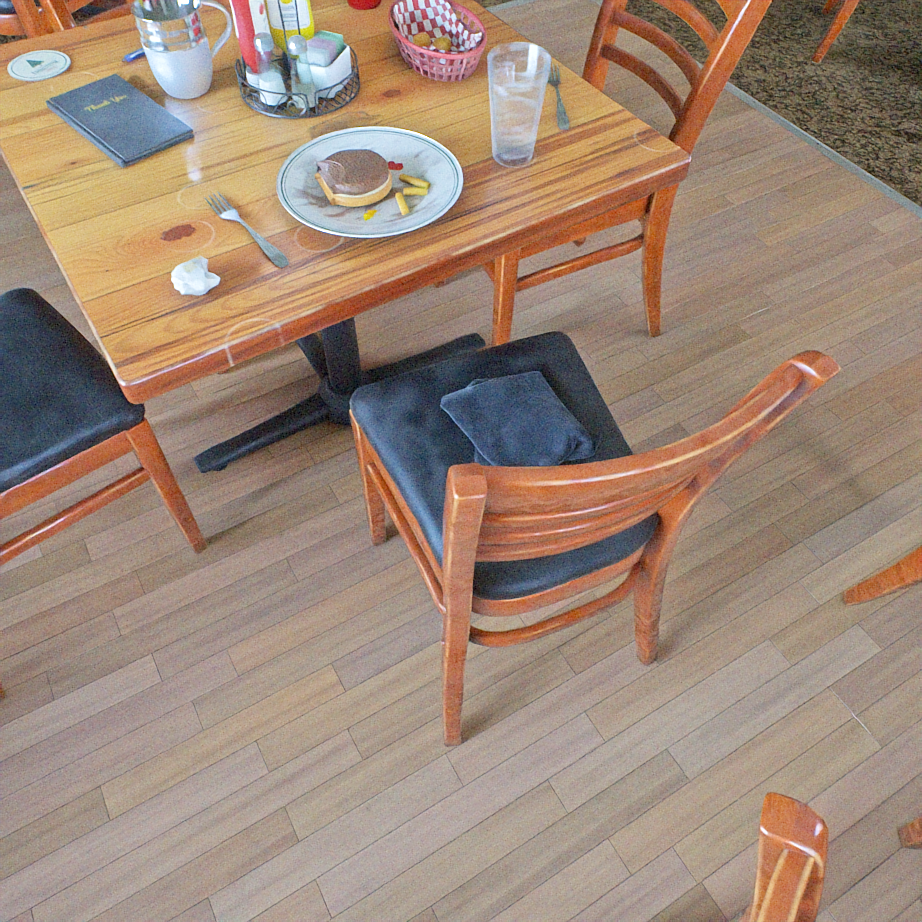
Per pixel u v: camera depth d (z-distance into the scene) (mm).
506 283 1683
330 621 1554
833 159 2538
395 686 1476
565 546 990
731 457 981
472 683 1482
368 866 1294
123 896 1266
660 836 1327
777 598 1596
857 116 2696
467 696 1466
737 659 1517
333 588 1598
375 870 1291
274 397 1905
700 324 2076
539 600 1147
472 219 1112
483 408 1240
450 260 1071
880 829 1339
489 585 1094
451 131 1247
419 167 1168
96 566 1622
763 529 1695
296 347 2008
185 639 1528
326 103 1292
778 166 2516
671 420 1876
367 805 1350
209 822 1332
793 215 2363
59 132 1230
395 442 1229
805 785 1380
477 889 1276
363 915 1253
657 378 1958
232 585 1599
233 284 1024
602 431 1244
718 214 2363
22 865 1292
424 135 1239
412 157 1179
